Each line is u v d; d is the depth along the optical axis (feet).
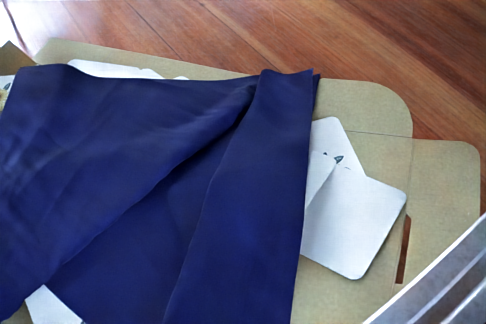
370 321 0.500
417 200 1.269
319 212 1.305
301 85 1.653
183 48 1.929
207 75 1.798
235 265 1.180
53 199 1.272
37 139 1.412
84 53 1.916
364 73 1.814
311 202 1.335
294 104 1.615
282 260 1.205
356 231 1.238
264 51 1.904
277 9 2.107
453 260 0.543
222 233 1.221
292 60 1.865
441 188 1.268
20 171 1.317
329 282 1.173
